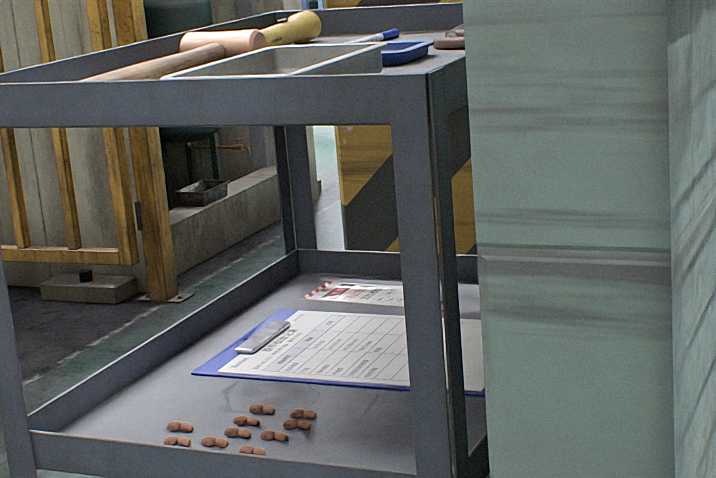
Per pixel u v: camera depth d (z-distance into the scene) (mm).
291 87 954
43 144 3615
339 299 1583
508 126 757
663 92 715
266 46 1349
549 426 799
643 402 770
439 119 925
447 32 1399
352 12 1584
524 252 775
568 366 783
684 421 802
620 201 742
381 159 2023
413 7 1550
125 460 1116
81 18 3450
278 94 960
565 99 739
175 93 996
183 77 1041
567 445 798
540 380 793
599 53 724
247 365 1365
